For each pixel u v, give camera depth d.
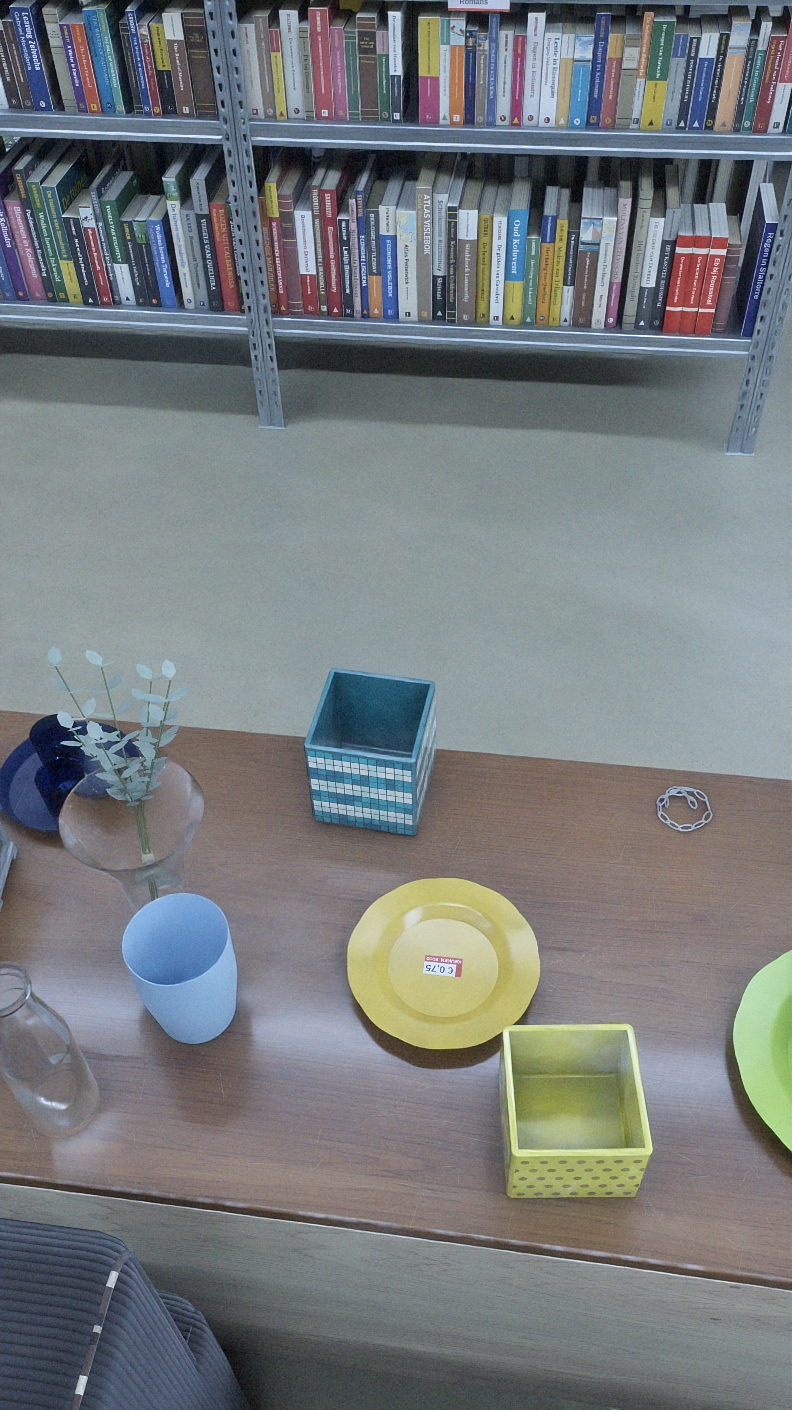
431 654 2.416
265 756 1.406
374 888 1.270
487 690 2.341
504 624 2.474
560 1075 1.108
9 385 3.178
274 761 1.400
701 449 2.899
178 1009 1.072
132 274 2.778
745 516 2.710
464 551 2.646
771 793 1.349
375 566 2.617
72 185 2.732
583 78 2.320
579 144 2.399
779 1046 1.120
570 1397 1.378
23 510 2.789
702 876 1.271
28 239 2.754
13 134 2.543
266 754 1.408
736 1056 1.104
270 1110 1.100
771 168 2.950
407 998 1.170
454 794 1.358
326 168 2.619
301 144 2.472
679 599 2.517
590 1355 1.236
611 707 2.301
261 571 2.613
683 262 2.562
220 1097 1.110
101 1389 0.736
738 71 2.278
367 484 2.831
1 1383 0.715
